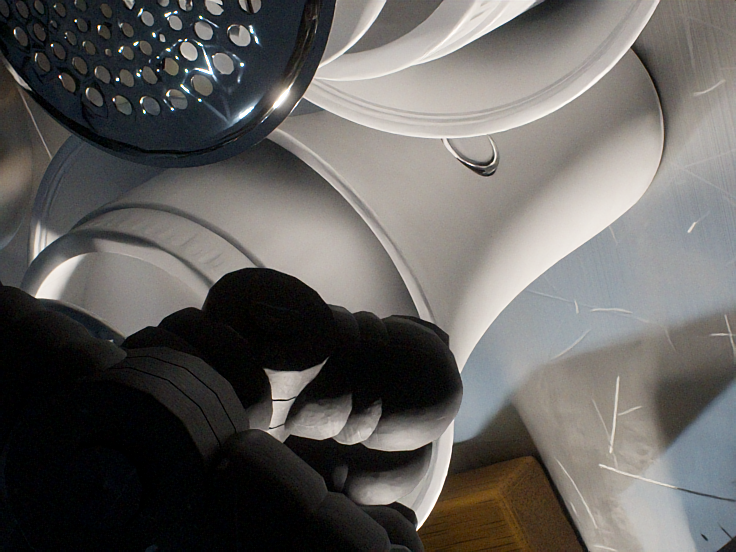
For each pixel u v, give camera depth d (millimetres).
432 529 434
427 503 280
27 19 195
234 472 108
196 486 106
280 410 145
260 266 262
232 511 107
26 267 510
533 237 328
